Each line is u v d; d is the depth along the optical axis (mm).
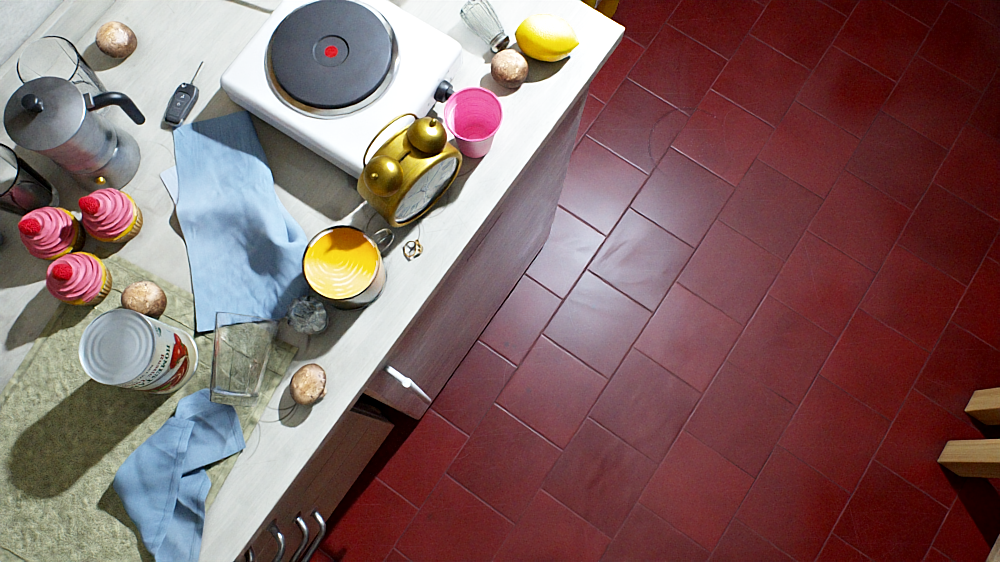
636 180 1886
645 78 1956
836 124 1923
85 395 861
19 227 834
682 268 1830
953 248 1841
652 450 1724
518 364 1773
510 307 1807
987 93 1943
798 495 1699
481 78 964
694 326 1795
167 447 820
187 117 951
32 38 923
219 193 910
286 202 923
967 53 1972
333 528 1684
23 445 848
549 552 1670
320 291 825
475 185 928
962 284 1819
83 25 969
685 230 1854
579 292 1816
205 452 837
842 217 1861
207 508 831
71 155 829
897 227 1855
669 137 1915
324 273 830
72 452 846
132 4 991
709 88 1948
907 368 1769
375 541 1677
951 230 1852
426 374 1353
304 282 882
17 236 913
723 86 1950
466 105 899
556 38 919
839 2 2010
